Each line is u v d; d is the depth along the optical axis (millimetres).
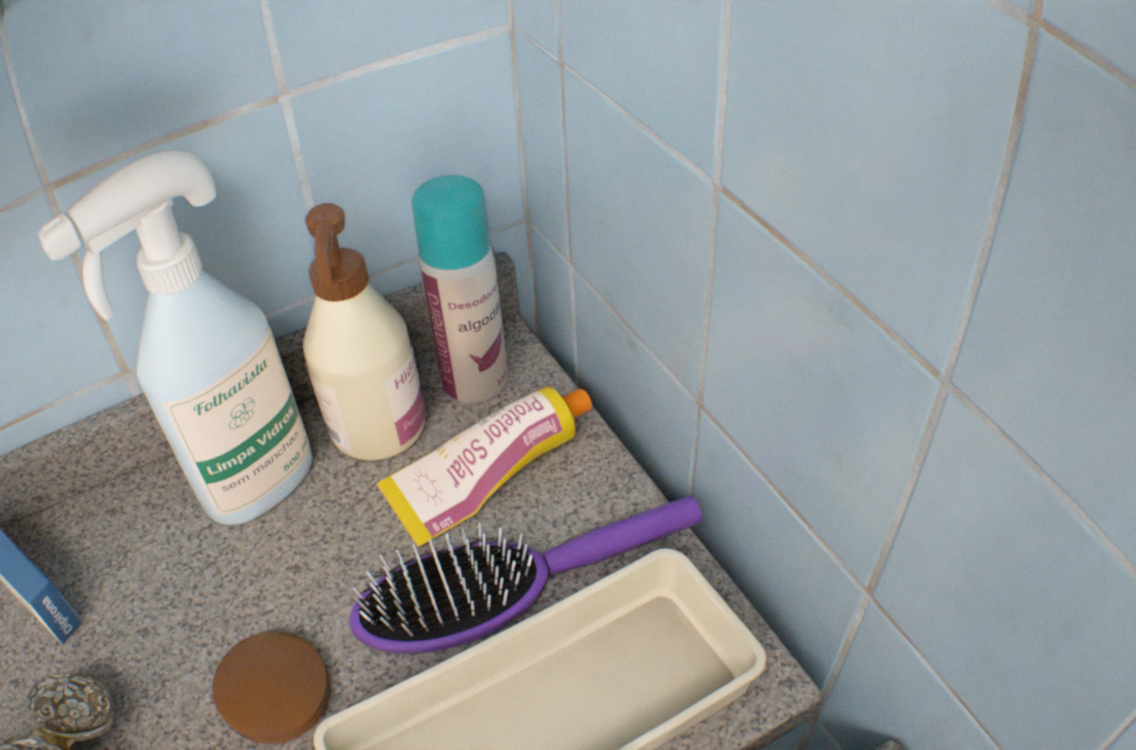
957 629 390
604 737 475
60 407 574
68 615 515
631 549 555
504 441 588
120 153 494
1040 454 308
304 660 497
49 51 429
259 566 561
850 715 515
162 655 515
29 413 563
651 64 448
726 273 463
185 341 484
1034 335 291
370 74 548
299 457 592
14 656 507
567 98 547
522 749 471
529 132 618
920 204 321
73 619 520
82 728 439
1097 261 254
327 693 491
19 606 536
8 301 507
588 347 674
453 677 480
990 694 380
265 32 496
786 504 498
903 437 381
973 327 319
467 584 530
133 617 534
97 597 544
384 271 649
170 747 472
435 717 485
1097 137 234
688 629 519
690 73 421
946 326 332
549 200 633
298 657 498
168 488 607
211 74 495
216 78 498
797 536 498
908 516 398
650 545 564
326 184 582
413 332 672
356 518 586
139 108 483
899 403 376
